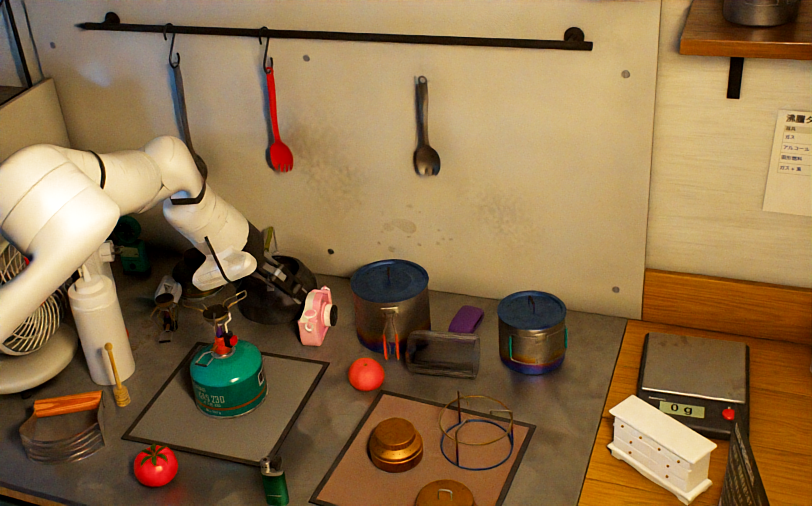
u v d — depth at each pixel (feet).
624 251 4.739
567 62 4.376
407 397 4.554
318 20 4.768
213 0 4.949
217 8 4.963
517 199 4.829
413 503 3.980
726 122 4.268
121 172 3.344
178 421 4.577
